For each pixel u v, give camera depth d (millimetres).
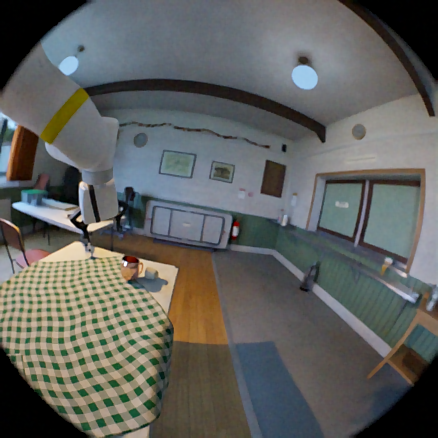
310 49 761
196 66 1472
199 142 3158
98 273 554
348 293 1439
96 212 283
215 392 567
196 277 2129
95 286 466
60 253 539
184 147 3134
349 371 556
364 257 1313
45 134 70
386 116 903
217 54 1205
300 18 399
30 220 1399
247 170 3399
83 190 237
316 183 2547
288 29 596
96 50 697
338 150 1971
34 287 245
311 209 2621
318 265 2185
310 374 668
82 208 253
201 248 3194
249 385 639
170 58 1271
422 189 590
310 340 1080
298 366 781
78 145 119
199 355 884
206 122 3093
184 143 3118
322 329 1222
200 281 2044
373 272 1018
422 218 597
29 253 608
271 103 2052
